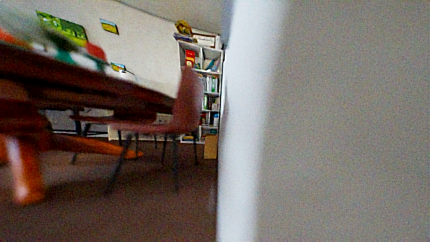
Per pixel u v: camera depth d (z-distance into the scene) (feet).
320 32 0.457
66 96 2.337
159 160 3.991
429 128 0.550
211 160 4.210
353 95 0.505
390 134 0.544
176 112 2.098
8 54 1.612
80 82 1.838
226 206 1.280
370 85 0.505
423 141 0.557
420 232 0.614
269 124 0.490
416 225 0.609
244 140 0.652
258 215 0.550
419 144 0.558
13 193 2.632
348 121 0.521
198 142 6.993
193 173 3.139
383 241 0.611
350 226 0.594
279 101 0.479
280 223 0.566
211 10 6.085
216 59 7.150
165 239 1.574
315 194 0.561
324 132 0.520
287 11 0.436
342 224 0.590
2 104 2.811
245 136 0.635
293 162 0.529
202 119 7.495
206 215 1.875
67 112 7.216
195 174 3.089
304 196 0.558
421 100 0.530
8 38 2.768
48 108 6.027
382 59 0.494
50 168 3.513
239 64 1.037
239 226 0.684
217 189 2.500
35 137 3.016
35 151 2.718
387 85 0.511
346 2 0.453
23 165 2.507
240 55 1.023
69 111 7.214
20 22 2.498
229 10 1.923
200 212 1.921
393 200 0.589
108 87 1.998
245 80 0.746
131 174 3.069
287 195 0.551
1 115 2.813
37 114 3.056
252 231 0.557
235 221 0.793
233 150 1.024
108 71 7.066
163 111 3.806
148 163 3.730
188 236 1.596
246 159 0.589
